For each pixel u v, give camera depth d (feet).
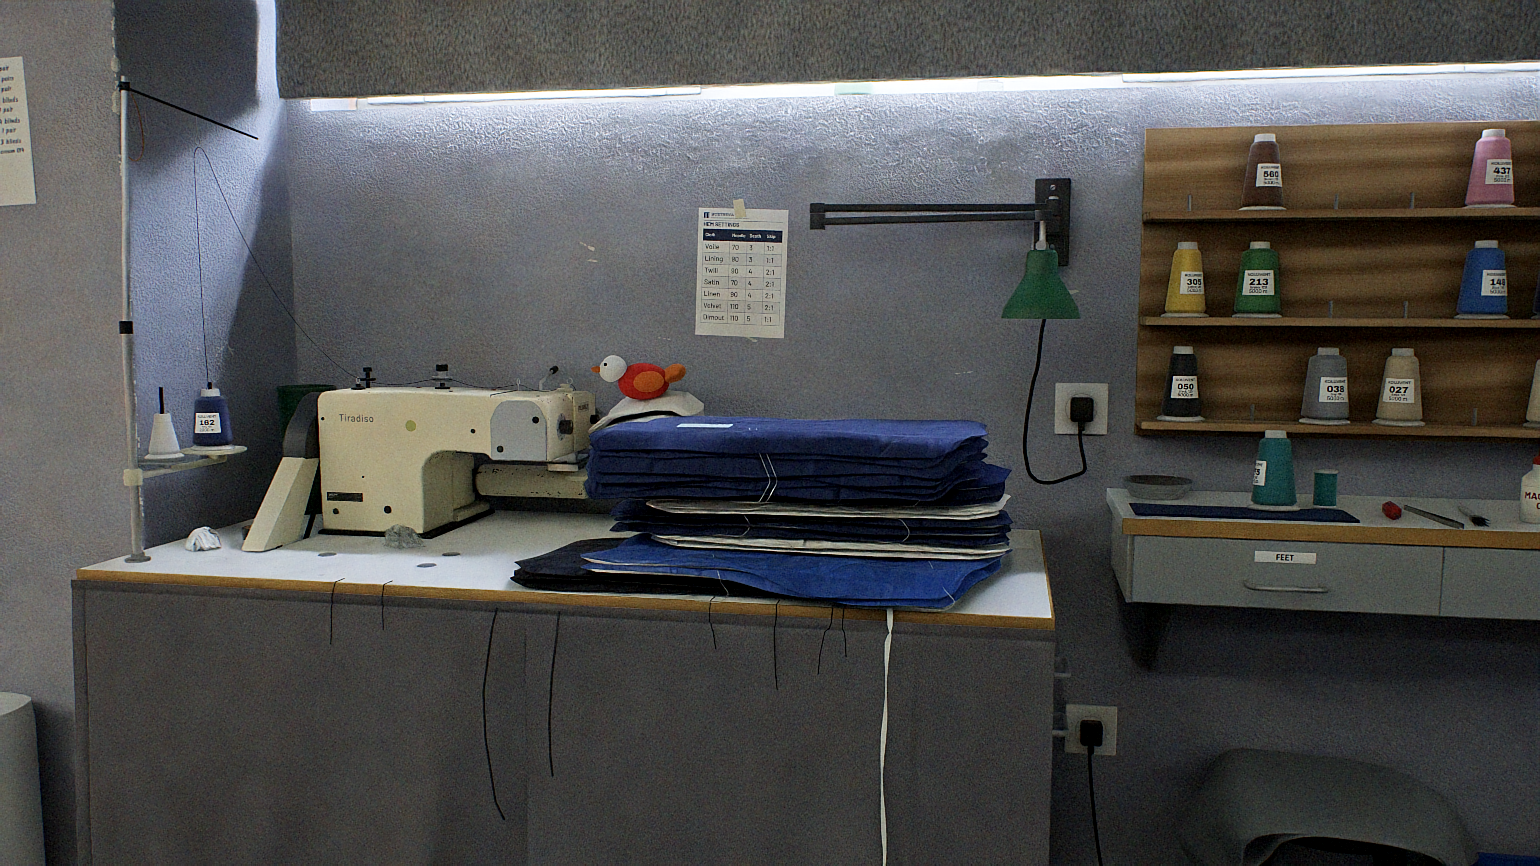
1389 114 5.943
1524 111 5.830
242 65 6.610
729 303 6.658
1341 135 5.954
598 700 4.988
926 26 6.126
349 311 7.090
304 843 5.303
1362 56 5.775
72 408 5.928
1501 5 5.634
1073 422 6.362
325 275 7.093
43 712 6.161
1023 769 4.667
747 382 6.695
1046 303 5.614
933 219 5.930
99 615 5.377
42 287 5.883
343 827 5.254
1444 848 5.219
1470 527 5.296
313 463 6.169
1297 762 6.069
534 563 5.149
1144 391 6.266
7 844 5.754
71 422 5.938
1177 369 6.024
